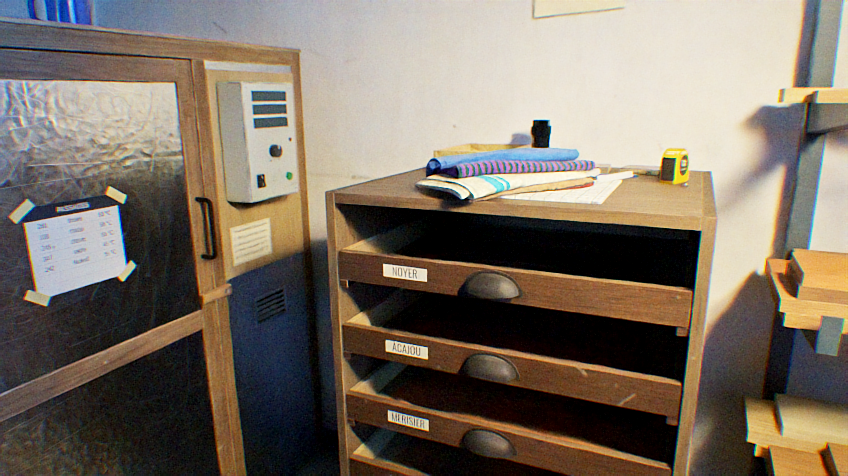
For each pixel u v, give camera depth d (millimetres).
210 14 1775
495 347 1071
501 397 1177
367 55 1572
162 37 1207
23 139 978
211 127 1358
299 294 1744
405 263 993
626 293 840
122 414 1213
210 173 1371
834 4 1052
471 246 1239
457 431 1026
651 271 1061
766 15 1157
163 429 1317
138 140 1188
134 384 1234
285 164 1490
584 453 927
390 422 1088
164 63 1222
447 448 1250
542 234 1355
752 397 1264
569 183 976
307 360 1813
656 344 1089
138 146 1190
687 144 1277
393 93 1564
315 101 1678
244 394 1559
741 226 1266
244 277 1518
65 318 1079
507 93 1428
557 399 1168
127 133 1163
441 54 1479
